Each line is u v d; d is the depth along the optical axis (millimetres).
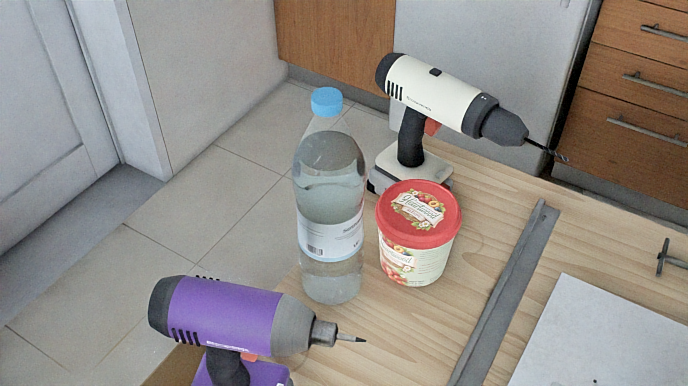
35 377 1655
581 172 2092
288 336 568
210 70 2135
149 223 2032
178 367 1420
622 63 1721
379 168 969
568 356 785
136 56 1820
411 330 832
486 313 835
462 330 831
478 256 917
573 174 2115
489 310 838
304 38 2317
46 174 1961
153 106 1962
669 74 1669
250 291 589
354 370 792
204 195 2118
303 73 2526
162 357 1696
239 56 2245
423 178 922
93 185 2149
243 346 576
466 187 1016
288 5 2259
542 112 1887
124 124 2059
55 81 1875
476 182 1023
